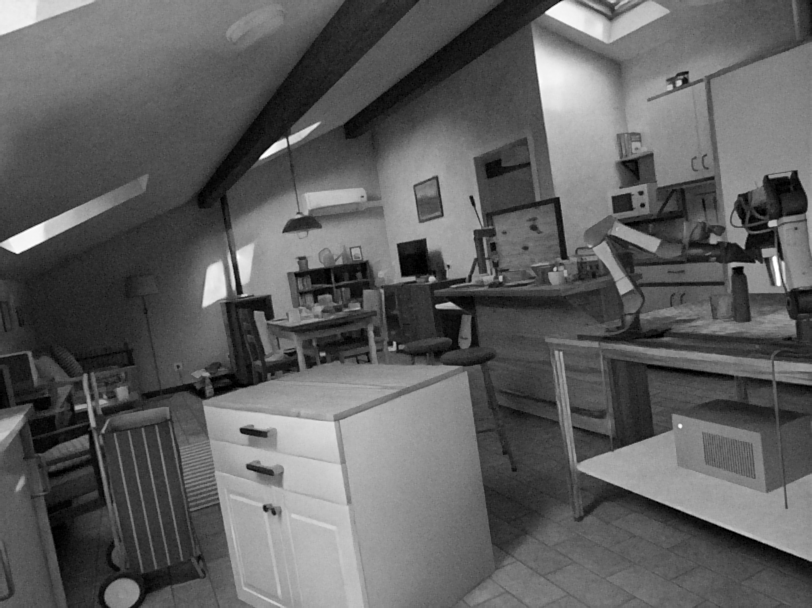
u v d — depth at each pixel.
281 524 2.068
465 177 6.394
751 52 4.368
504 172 8.553
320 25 2.679
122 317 7.072
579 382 3.551
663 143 4.791
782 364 1.609
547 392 3.847
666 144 4.767
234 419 2.169
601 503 2.724
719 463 2.237
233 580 2.530
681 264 4.529
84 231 5.181
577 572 2.205
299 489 1.963
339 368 2.572
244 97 3.316
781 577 1.985
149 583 2.610
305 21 2.497
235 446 2.195
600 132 5.384
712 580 2.030
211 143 4.212
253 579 2.263
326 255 7.858
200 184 6.323
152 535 2.436
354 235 8.246
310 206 7.859
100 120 2.353
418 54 5.267
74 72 1.764
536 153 5.301
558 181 5.198
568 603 2.029
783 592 1.907
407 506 1.985
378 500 1.896
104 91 2.057
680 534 2.355
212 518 3.234
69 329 6.846
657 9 4.714
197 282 7.414
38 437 3.249
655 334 2.201
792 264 1.629
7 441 1.719
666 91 4.682
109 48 1.729
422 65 6.027
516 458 3.443
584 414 3.559
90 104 2.111
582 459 3.277
